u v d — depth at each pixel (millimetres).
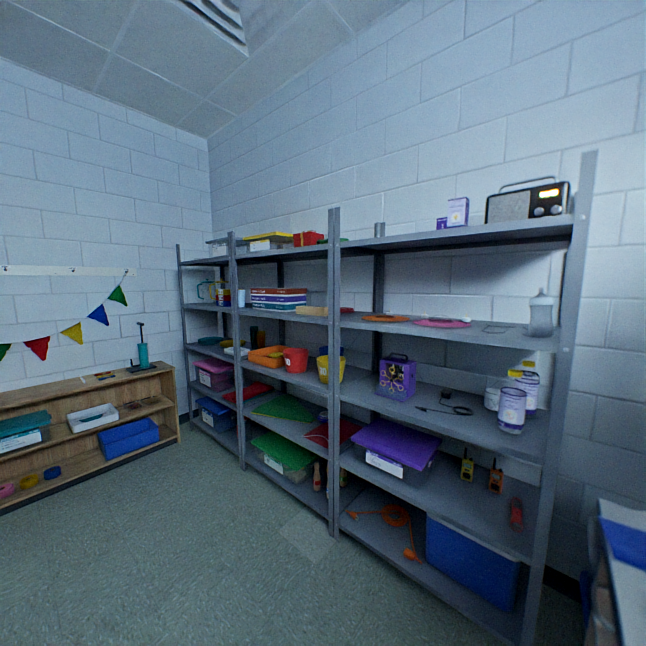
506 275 1280
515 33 1158
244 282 2645
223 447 2442
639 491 1071
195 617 1190
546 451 875
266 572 1380
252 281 2560
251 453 2159
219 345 2529
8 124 1793
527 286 1233
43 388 1930
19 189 1858
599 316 1093
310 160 1957
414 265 1557
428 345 1557
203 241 2862
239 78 1957
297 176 2054
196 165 2738
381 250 1652
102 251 2235
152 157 2443
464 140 1328
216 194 2791
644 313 1012
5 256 1839
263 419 1927
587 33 1024
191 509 1770
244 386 2542
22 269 1892
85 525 1649
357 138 1698
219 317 3025
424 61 1403
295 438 1689
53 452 2087
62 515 1720
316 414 1995
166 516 1717
